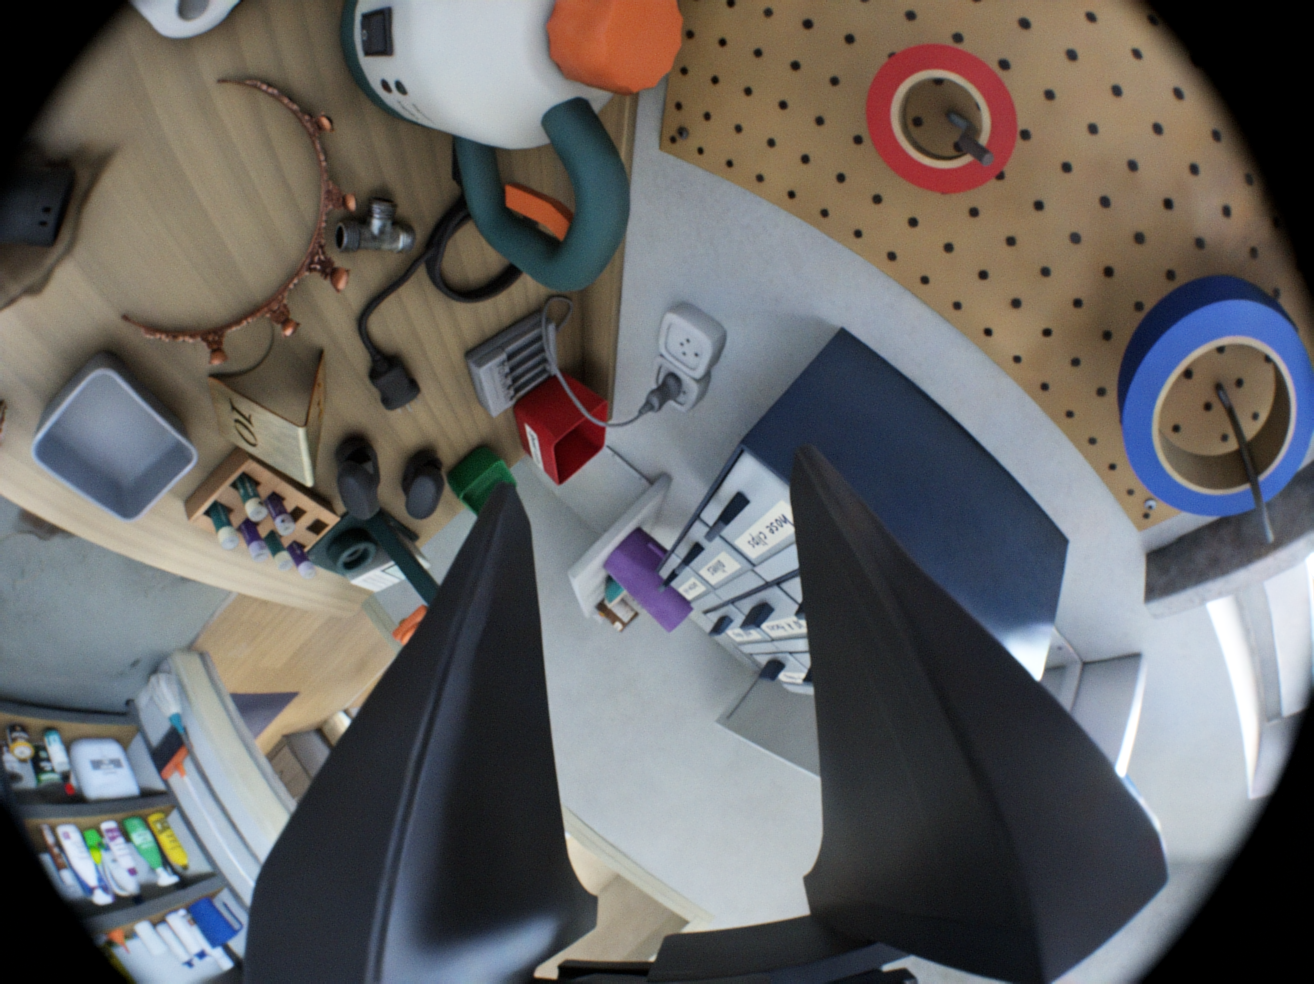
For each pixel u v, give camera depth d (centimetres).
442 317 31.4
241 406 18.3
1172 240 6.5
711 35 15.2
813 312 28.1
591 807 99.7
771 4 12.0
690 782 105.2
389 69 10.7
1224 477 6.8
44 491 8.8
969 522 21.2
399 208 21.4
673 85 19.3
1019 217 12.4
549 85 12.2
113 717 63.7
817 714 6.6
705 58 16.7
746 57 15.4
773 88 16.1
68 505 10.8
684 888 90.3
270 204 14.5
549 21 9.3
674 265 34.3
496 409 42.3
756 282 29.8
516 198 19.8
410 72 10.3
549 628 121.1
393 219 20.3
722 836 98.3
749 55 15.2
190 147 8.5
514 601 6.2
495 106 12.5
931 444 23.4
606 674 117.0
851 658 5.1
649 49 10.6
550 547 131.8
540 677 6.9
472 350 36.9
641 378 51.8
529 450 56.0
